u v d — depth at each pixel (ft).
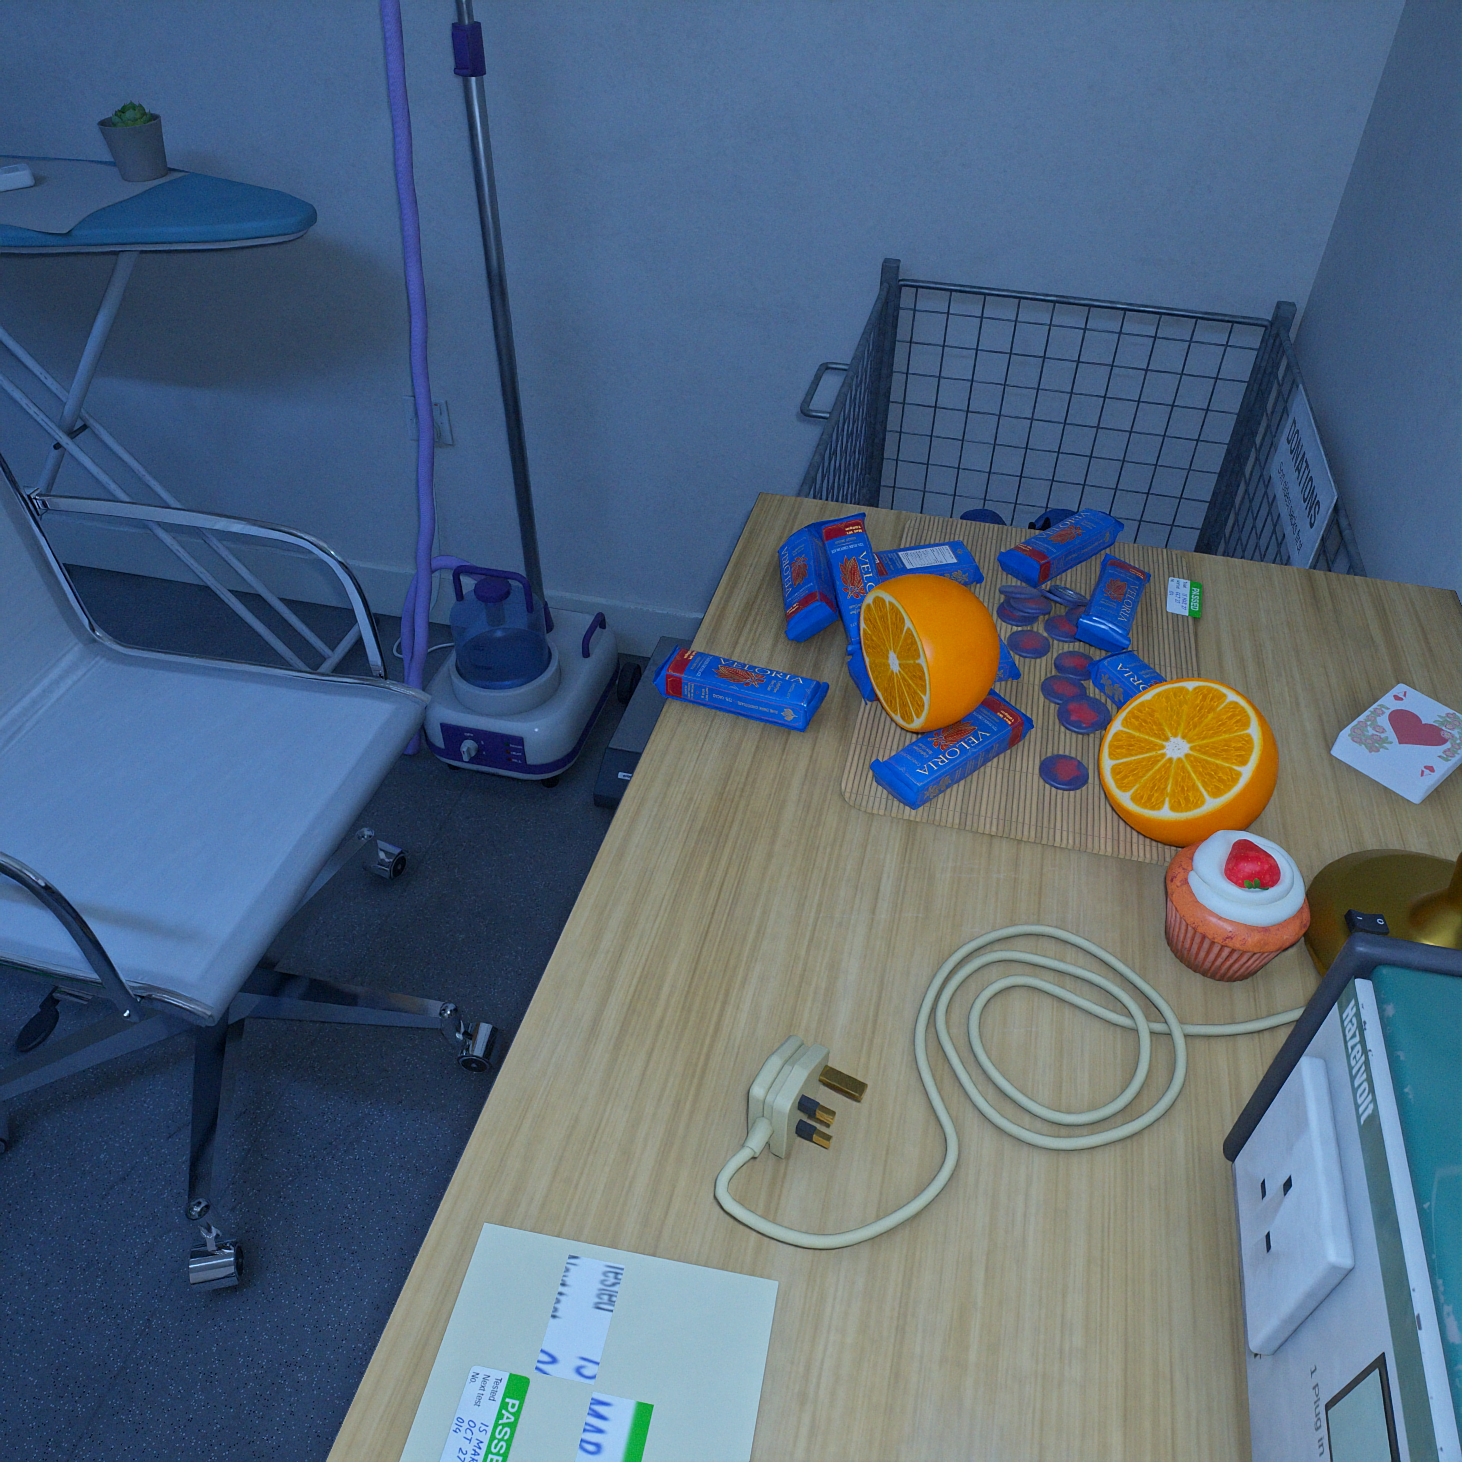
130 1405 4.061
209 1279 4.278
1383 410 3.893
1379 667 2.683
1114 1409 1.477
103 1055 4.761
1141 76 4.695
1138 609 2.823
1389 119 4.298
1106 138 4.881
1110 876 2.180
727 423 6.240
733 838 2.243
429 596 5.959
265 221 5.035
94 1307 4.319
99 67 5.729
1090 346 5.490
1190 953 1.984
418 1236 4.565
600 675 6.625
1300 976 2.007
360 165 5.762
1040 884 2.163
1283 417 5.217
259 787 4.162
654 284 5.816
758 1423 1.462
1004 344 5.587
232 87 5.643
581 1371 1.505
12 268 6.674
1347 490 4.145
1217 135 4.768
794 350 5.871
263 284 6.351
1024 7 4.634
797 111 5.112
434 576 7.415
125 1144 4.833
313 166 5.823
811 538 2.860
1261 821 2.295
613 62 5.157
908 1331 1.552
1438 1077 1.245
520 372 6.337
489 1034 5.095
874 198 5.282
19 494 4.357
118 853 3.929
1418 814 2.315
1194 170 4.878
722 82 5.106
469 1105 5.011
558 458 6.652
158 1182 4.709
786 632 2.684
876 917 2.099
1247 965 1.939
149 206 5.189
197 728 4.432
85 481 7.678
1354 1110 1.299
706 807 2.306
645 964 2.013
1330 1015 1.423
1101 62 4.697
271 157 5.843
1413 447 3.564
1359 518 3.967
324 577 7.649
